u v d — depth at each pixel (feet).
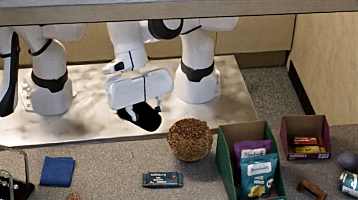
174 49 14.832
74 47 14.331
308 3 6.793
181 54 14.926
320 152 9.231
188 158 8.927
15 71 8.136
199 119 9.707
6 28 7.978
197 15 6.610
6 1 6.170
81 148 9.049
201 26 9.408
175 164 8.990
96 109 9.671
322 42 13.730
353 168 9.120
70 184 8.592
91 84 10.042
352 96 12.511
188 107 9.867
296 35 15.104
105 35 14.342
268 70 15.704
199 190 8.705
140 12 6.474
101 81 10.109
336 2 6.852
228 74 10.481
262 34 15.095
